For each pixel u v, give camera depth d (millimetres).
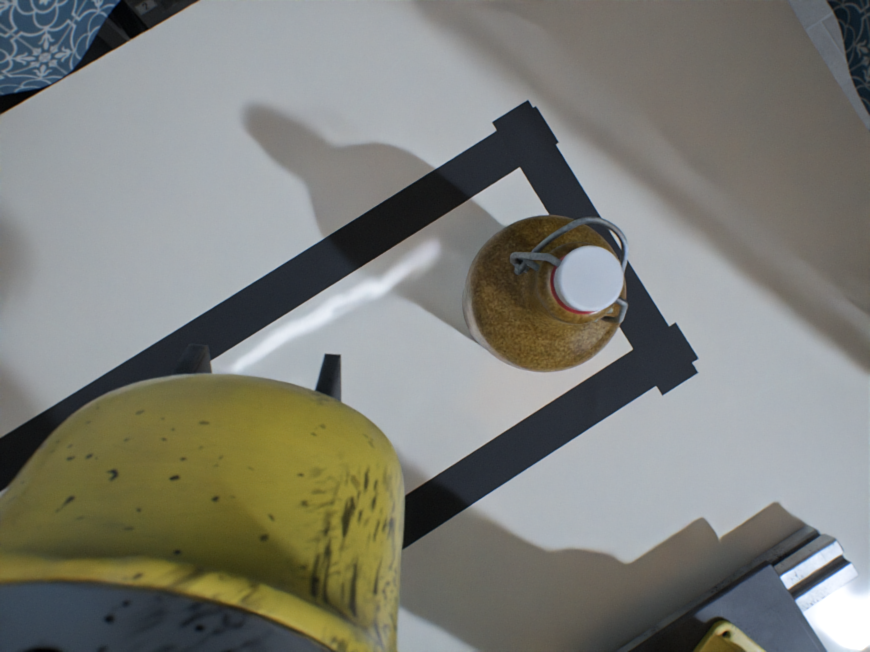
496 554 422
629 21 434
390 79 426
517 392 425
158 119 419
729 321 432
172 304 416
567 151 430
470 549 421
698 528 428
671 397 429
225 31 422
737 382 431
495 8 430
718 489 429
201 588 69
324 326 420
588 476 425
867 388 435
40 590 64
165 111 419
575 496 425
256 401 111
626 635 424
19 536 86
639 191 431
